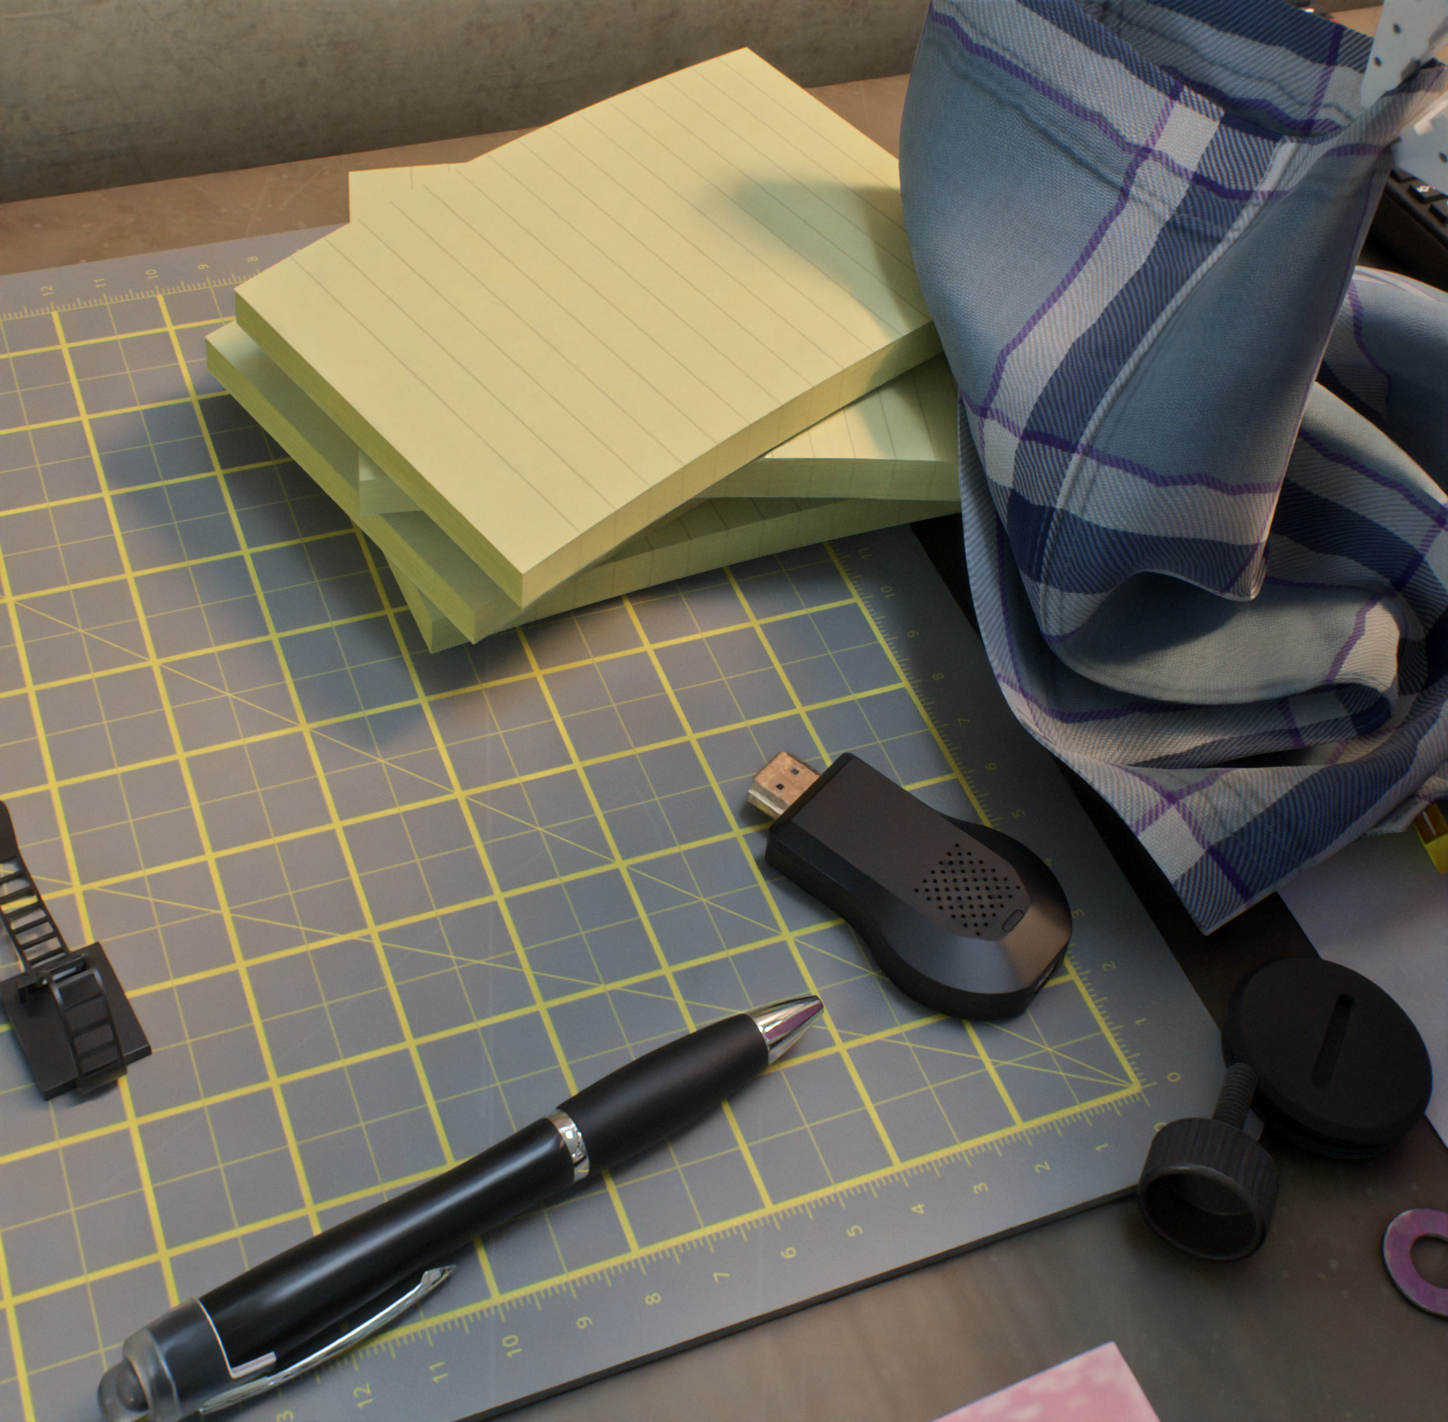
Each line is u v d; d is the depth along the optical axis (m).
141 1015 0.393
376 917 0.412
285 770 0.434
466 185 0.491
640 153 0.504
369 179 0.514
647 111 0.516
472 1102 0.388
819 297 0.475
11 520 0.473
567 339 0.460
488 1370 0.354
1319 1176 0.400
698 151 0.507
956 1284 0.377
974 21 0.460
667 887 0.424
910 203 0.471
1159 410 0.421
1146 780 0.418
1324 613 0.451
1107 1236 0.387
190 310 0.527
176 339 0.519
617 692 0.457
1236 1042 0.404
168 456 0.491
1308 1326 0.379
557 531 0.427
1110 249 0.453
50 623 0.454
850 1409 0.360
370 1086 0.388
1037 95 0.456
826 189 0.503
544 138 0.504
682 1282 0.368
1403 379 0.510
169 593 0.463
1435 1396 0.373
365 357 0.456
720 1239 0.375
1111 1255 0.384
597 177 0.496
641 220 0.487
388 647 0.459
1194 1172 0.371
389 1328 0.357
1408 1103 0.400
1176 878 0.413
